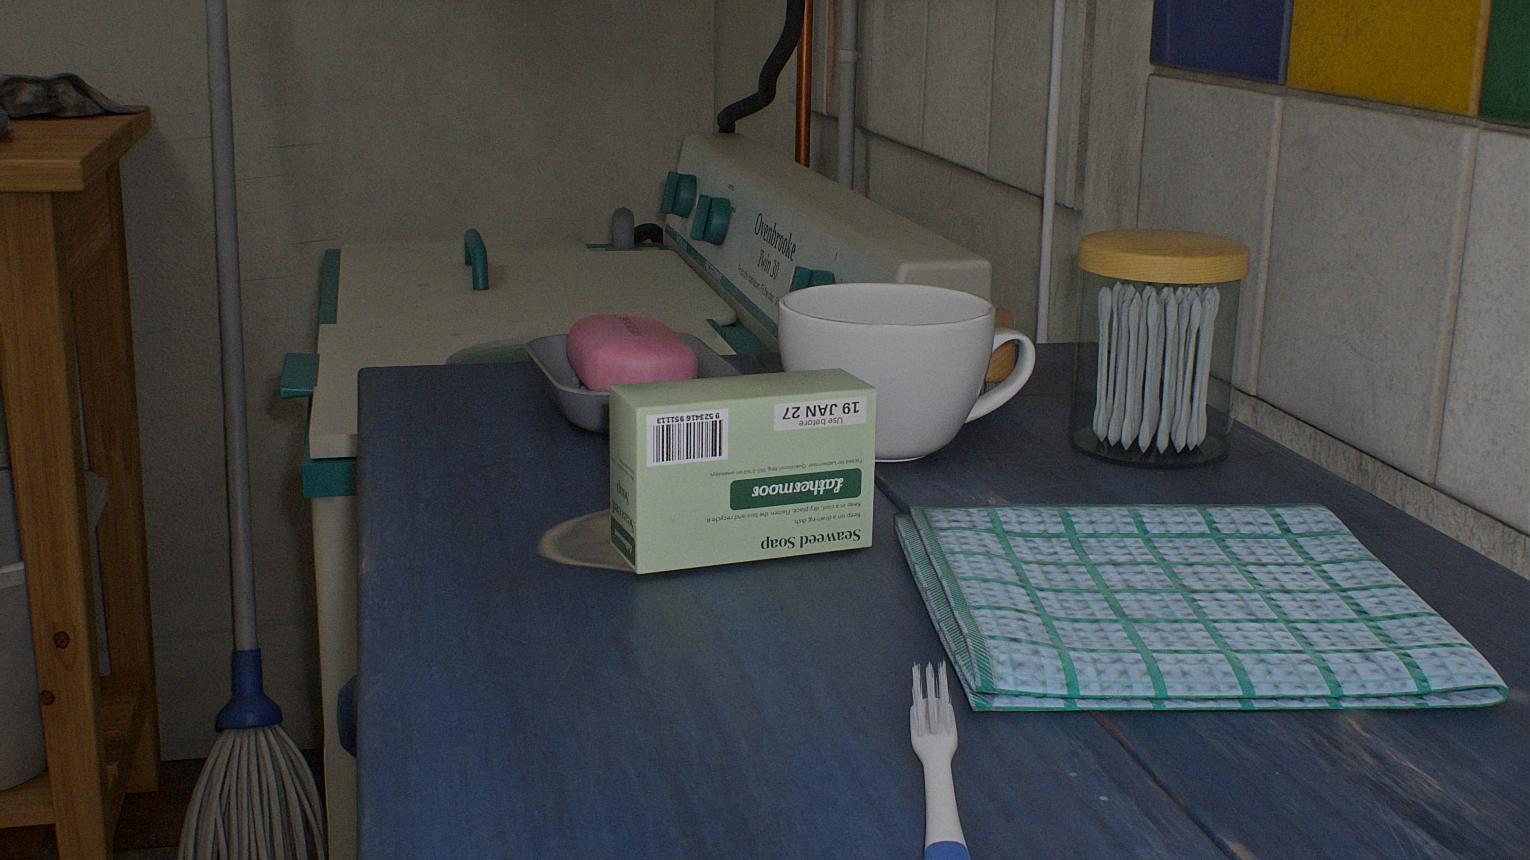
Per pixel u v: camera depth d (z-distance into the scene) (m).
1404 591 0.588
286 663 2.314
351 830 1.094
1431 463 0.729
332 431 1.028
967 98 1.266
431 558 0.634
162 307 2.157
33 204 1.607
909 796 0.463
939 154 1.334
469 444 0.778
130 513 2.123
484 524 0.672
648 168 2.245
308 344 2.209
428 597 0.597
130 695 2.105
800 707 0.516
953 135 1.300
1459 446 0.707
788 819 0.449
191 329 2.172
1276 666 0.529
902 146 1.459
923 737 0.486
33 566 1.698
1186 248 0.746
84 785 1.770
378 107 2.151
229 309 1.950
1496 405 0.682
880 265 1.102
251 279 2.172
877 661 0.550
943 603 0.573
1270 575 0.607
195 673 2.290
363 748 0.486
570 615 0.583
